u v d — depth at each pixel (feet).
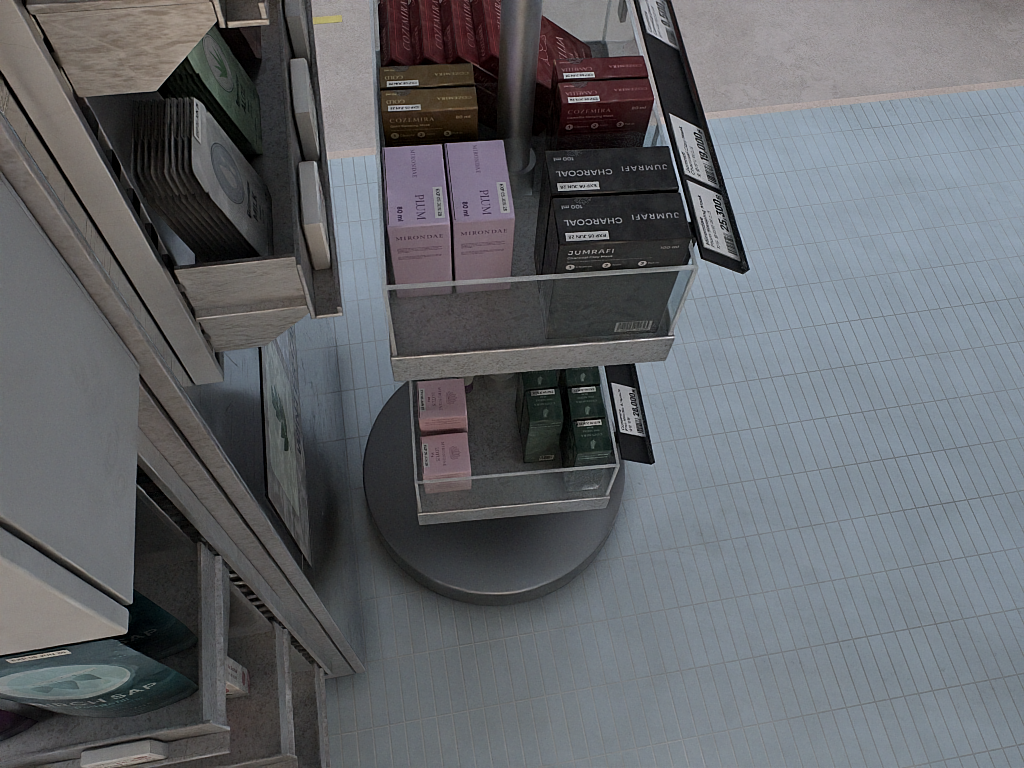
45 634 1.191
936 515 4.992
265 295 1.537
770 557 4.829
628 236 2.046
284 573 2.727
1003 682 4.554
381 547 4.765
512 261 2.541
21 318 1.048
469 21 2.579
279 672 2.873
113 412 1.321
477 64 2.502
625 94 2.341
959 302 5.728
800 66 6.760
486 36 2.505
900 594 4.758
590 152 2.169
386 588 4.657
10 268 1.037
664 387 5.326
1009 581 4.820
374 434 4.791
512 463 3.647
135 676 1.772
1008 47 6.963
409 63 2.484
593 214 2.073
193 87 1.546
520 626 4.589
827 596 4.736
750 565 4.802
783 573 4.788
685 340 5.497
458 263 2.348
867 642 4.624
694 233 2.190
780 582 4.763
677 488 5.006
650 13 2.615
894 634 4.651
